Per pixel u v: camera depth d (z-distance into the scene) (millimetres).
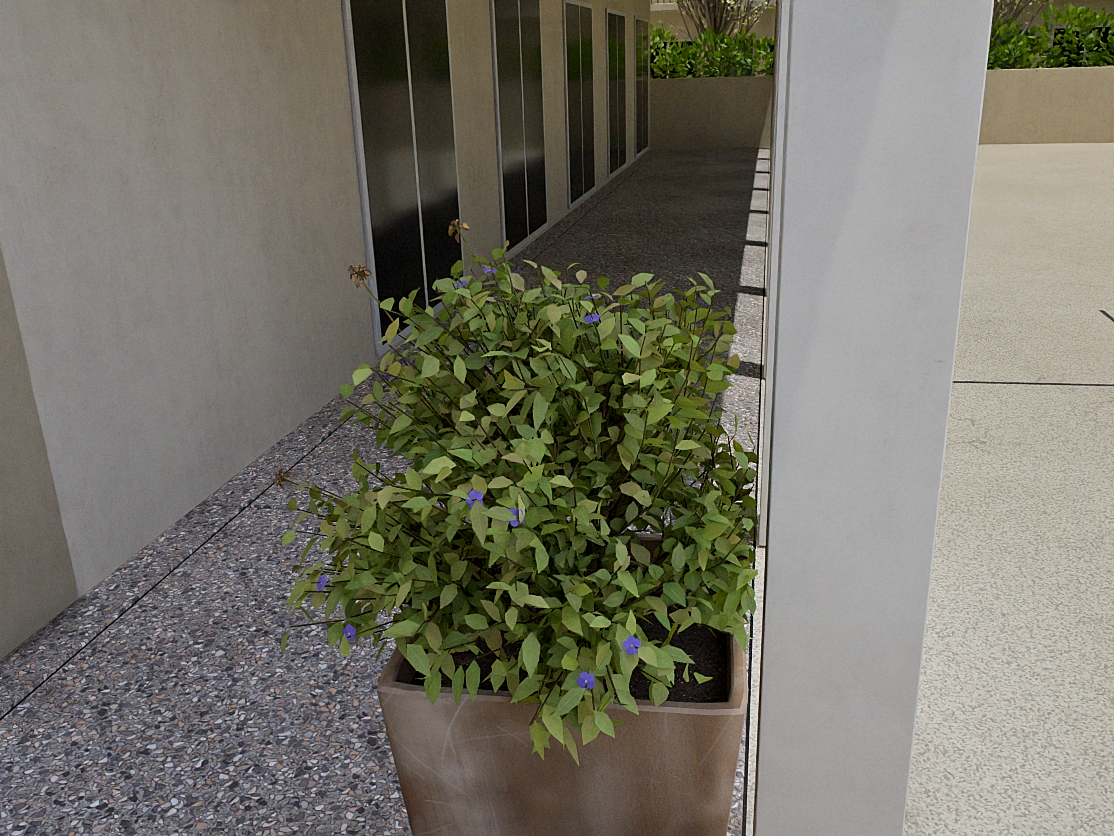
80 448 3556
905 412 1360
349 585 1276
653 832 1419
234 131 4496
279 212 4941
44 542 3395
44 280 3345
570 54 11731
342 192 5665
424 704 1379
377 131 6050
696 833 1408
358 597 1326
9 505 3228
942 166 1246
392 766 2671
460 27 7679
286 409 5096
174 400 4117
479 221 8395
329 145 5473
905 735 1531
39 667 3168
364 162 5881
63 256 3431
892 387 1352
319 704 2940
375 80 5988
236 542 3963
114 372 3727
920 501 1399
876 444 1384
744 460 1375
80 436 3554
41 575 3386
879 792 1575
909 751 1539
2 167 3142
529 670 1203
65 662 3203
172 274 4068
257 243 4739
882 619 1472
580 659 1185
